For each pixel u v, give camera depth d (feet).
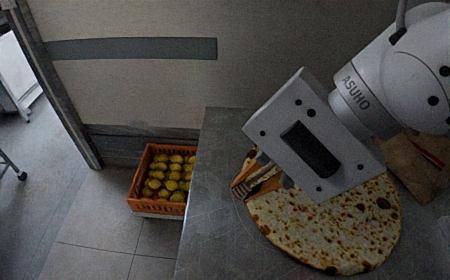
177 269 1.081
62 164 5.171
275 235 1.178
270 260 1.121
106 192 4.689
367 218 1.258
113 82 3.553
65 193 4.619
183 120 4.081
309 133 0.698
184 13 2.748
